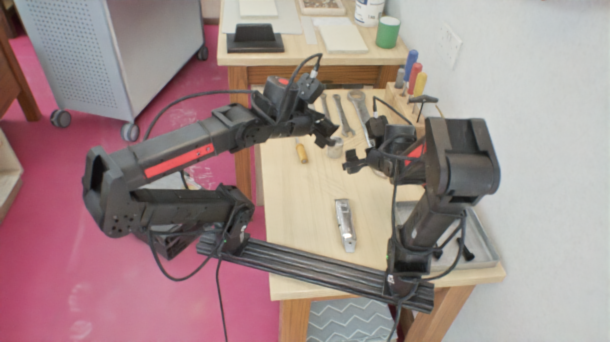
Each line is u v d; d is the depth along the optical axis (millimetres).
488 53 1037
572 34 768
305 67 1528
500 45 987
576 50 760
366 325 1391
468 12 1122
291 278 904
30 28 2114
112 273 1789
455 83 1207
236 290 1766
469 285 1016
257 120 719
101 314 1651
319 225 1019
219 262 866
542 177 862
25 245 1866
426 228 681
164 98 2786
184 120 2621
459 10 1169
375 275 893
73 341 1566
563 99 796
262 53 1441
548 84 834
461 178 558
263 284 1796
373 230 1018
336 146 1174
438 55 1307
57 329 1596
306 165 1178
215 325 1647
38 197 2078
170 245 1786
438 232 696
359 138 1285
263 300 1740
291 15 1684
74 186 2148
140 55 2343
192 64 3140
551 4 817
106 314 1652
